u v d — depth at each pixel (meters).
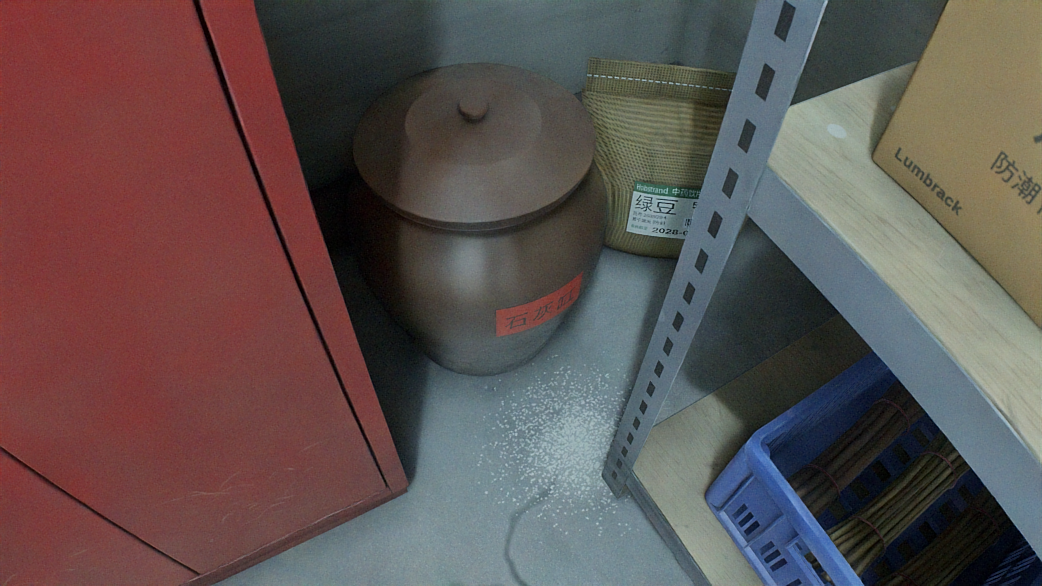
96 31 0.240
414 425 0.884
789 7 0.282
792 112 0.379
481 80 0.720
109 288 0.346
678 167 0.892
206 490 0.563
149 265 0.351
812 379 0.809
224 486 0.574
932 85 0.293
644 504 0.747
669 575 0.768
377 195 0.648
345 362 0.527
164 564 0.630
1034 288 0.281
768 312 0.989
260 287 0.413
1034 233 0.270
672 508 0.717
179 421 0.470
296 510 0.688
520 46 0.932
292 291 0.432
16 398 0.361
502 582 0.766
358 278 1.023
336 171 0.938
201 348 0.425
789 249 0.363
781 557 0.612
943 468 0.670
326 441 0.608
